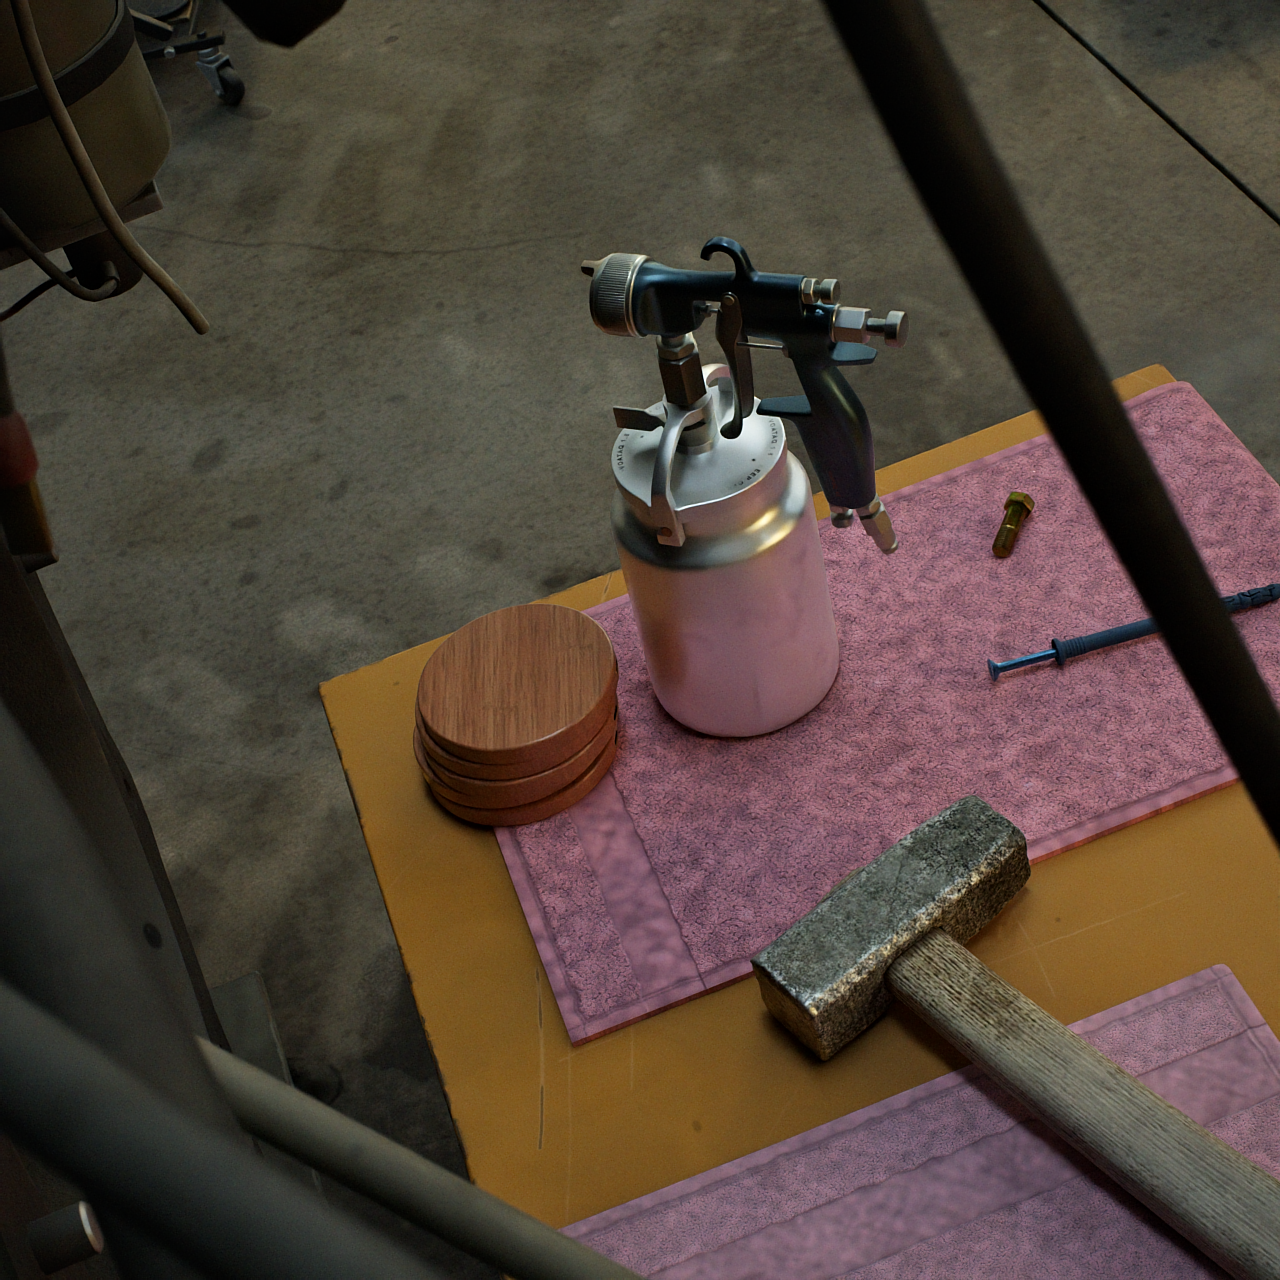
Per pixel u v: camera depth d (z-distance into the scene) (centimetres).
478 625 115.3
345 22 343.7
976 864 99.5
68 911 26.8
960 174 22.7
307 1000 211.2
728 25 318.8
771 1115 98.2
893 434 249.7
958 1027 95.6
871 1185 94.5
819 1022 97.1
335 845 224.3
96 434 282.2
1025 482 122.3
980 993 96.3
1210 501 118.0
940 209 23.0
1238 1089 93.9
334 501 262.6
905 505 123.0
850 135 292.8
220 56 329.3
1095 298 258.7
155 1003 26.6
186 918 221.7
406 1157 41.0
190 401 282.8
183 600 255.9
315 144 320.2
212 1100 26.3
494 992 106.1
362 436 270.2
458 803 113.1
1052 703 110.8
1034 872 104.3
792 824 108.9
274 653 246.3
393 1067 203.6
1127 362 249.7
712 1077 100.2
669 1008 103.2
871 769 110.3
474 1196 40.6
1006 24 303.4
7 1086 18.5
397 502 260.0
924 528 121.4
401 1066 203.5
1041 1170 93.3
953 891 99.0
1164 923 100.8
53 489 276.0
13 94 105.4
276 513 263.3
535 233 292.6
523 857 111.1
